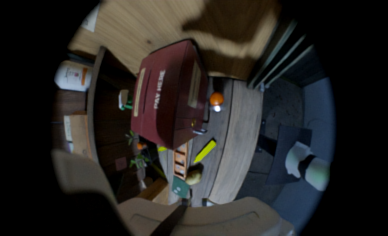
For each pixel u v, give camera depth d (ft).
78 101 0.327
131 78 1.109
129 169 1.329
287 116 2.178
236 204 0.231
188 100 0.494
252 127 0.819
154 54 0.445
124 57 0.531
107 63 0.513
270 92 2.517
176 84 0.379
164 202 1.344
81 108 0.386
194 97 0.584
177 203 0.319
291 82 1.875
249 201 0.220
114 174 0.951
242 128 0.871
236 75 0.773
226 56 0.530
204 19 0.243
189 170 1.184
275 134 2.542
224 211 0.206
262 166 2.834
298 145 0.591
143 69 0.493
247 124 0.843
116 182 0.862
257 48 0.309
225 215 0.181
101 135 0.745
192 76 0.479
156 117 0.442
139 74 0.517
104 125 0.789
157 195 1.043
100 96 0.645
